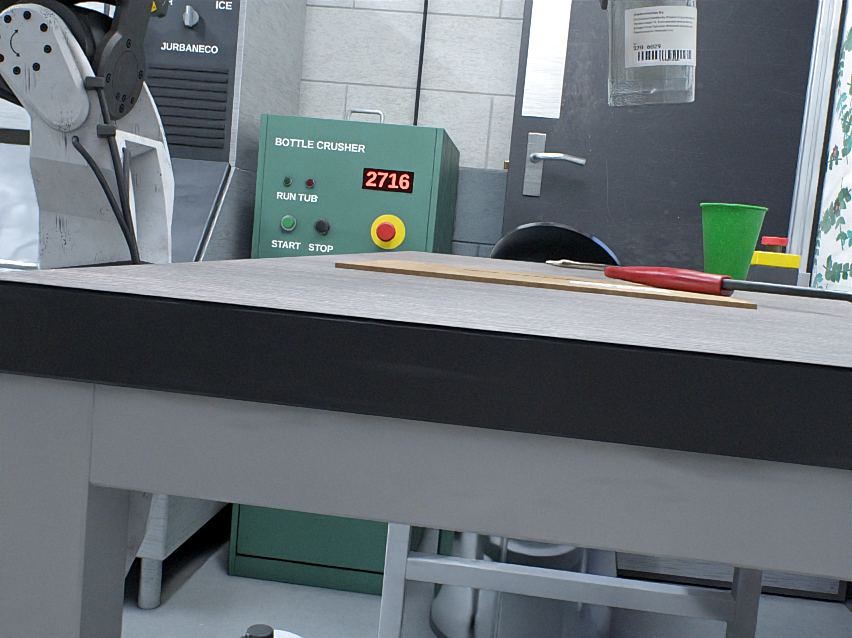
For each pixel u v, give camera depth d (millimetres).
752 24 2075
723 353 287
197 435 318
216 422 317
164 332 306
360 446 312
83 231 959
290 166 1914
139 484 322
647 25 888
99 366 310
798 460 286
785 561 299
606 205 2138
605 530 305
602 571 1717
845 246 1401
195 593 1898
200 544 2184
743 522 299
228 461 318
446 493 310
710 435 288
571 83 2119
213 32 1908
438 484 310
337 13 2391
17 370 313
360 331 298
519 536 308
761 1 2068
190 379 306
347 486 314
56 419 324
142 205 1045
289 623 1797
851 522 295
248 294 345
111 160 922
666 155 2117
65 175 935
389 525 1614
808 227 1506
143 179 1042
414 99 2387
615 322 375
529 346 292
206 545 2181
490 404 295
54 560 329
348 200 1906
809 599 2192
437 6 2359
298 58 2343
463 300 424
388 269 640
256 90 2021
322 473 314
